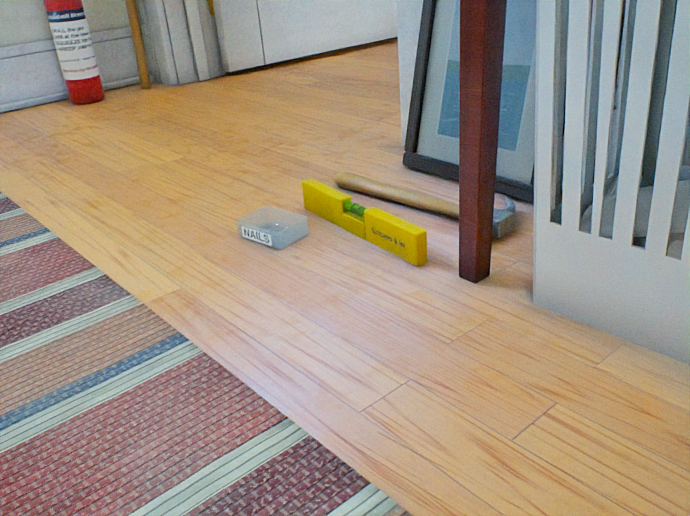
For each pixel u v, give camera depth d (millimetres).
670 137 469
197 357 579
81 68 1506
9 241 840
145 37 1683
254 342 603
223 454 469
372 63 1735
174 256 777
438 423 489
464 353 564
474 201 628
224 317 646
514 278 672
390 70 1638
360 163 1026
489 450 461
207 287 703
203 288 702
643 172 708
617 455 448
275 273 720
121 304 673
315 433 489
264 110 1370
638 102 476
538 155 557
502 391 516
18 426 513
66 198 982
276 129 1234
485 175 617
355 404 515
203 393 533
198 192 964
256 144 1158
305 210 873
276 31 1749
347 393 528
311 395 529
